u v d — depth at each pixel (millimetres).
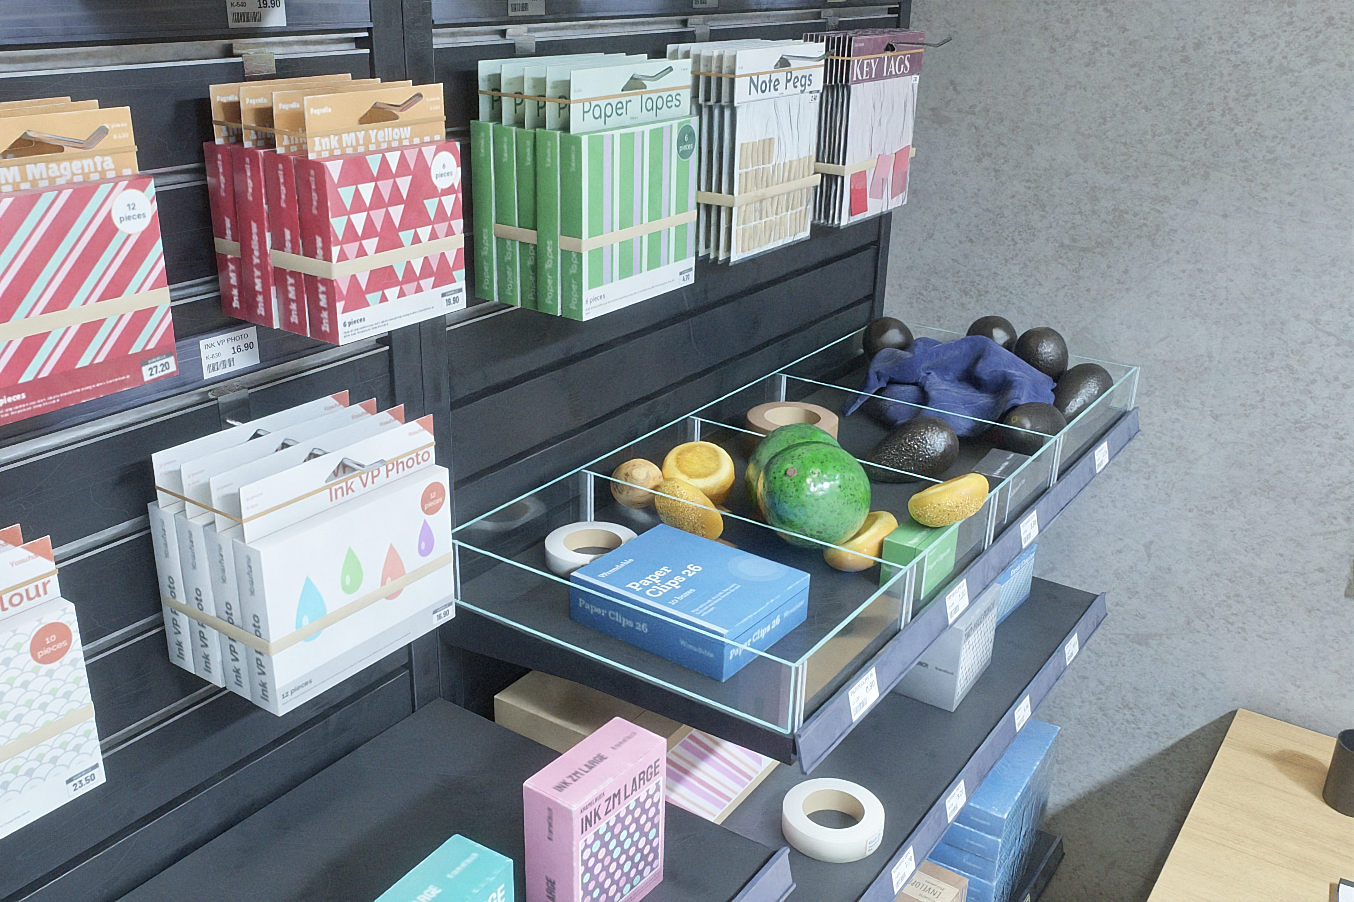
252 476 805
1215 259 1550
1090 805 1885
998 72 1630
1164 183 1556
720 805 1238
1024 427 1374
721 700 970
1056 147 1618
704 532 1191
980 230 1709
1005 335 1620
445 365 1047
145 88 771
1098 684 1816
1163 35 1506
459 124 1001
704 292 1371
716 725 963
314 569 812
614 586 1042
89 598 823
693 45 1189
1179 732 1768
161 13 764
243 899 897
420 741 1078
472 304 1064
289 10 840
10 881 824
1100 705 1825
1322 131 1442
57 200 641
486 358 1096
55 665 704
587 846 828
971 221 1712
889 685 1038
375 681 1091
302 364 944
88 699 727
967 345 1526
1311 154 1455
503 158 987
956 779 1315
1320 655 1624
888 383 1547
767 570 1076
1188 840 1443
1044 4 1572
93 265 666
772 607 1030
